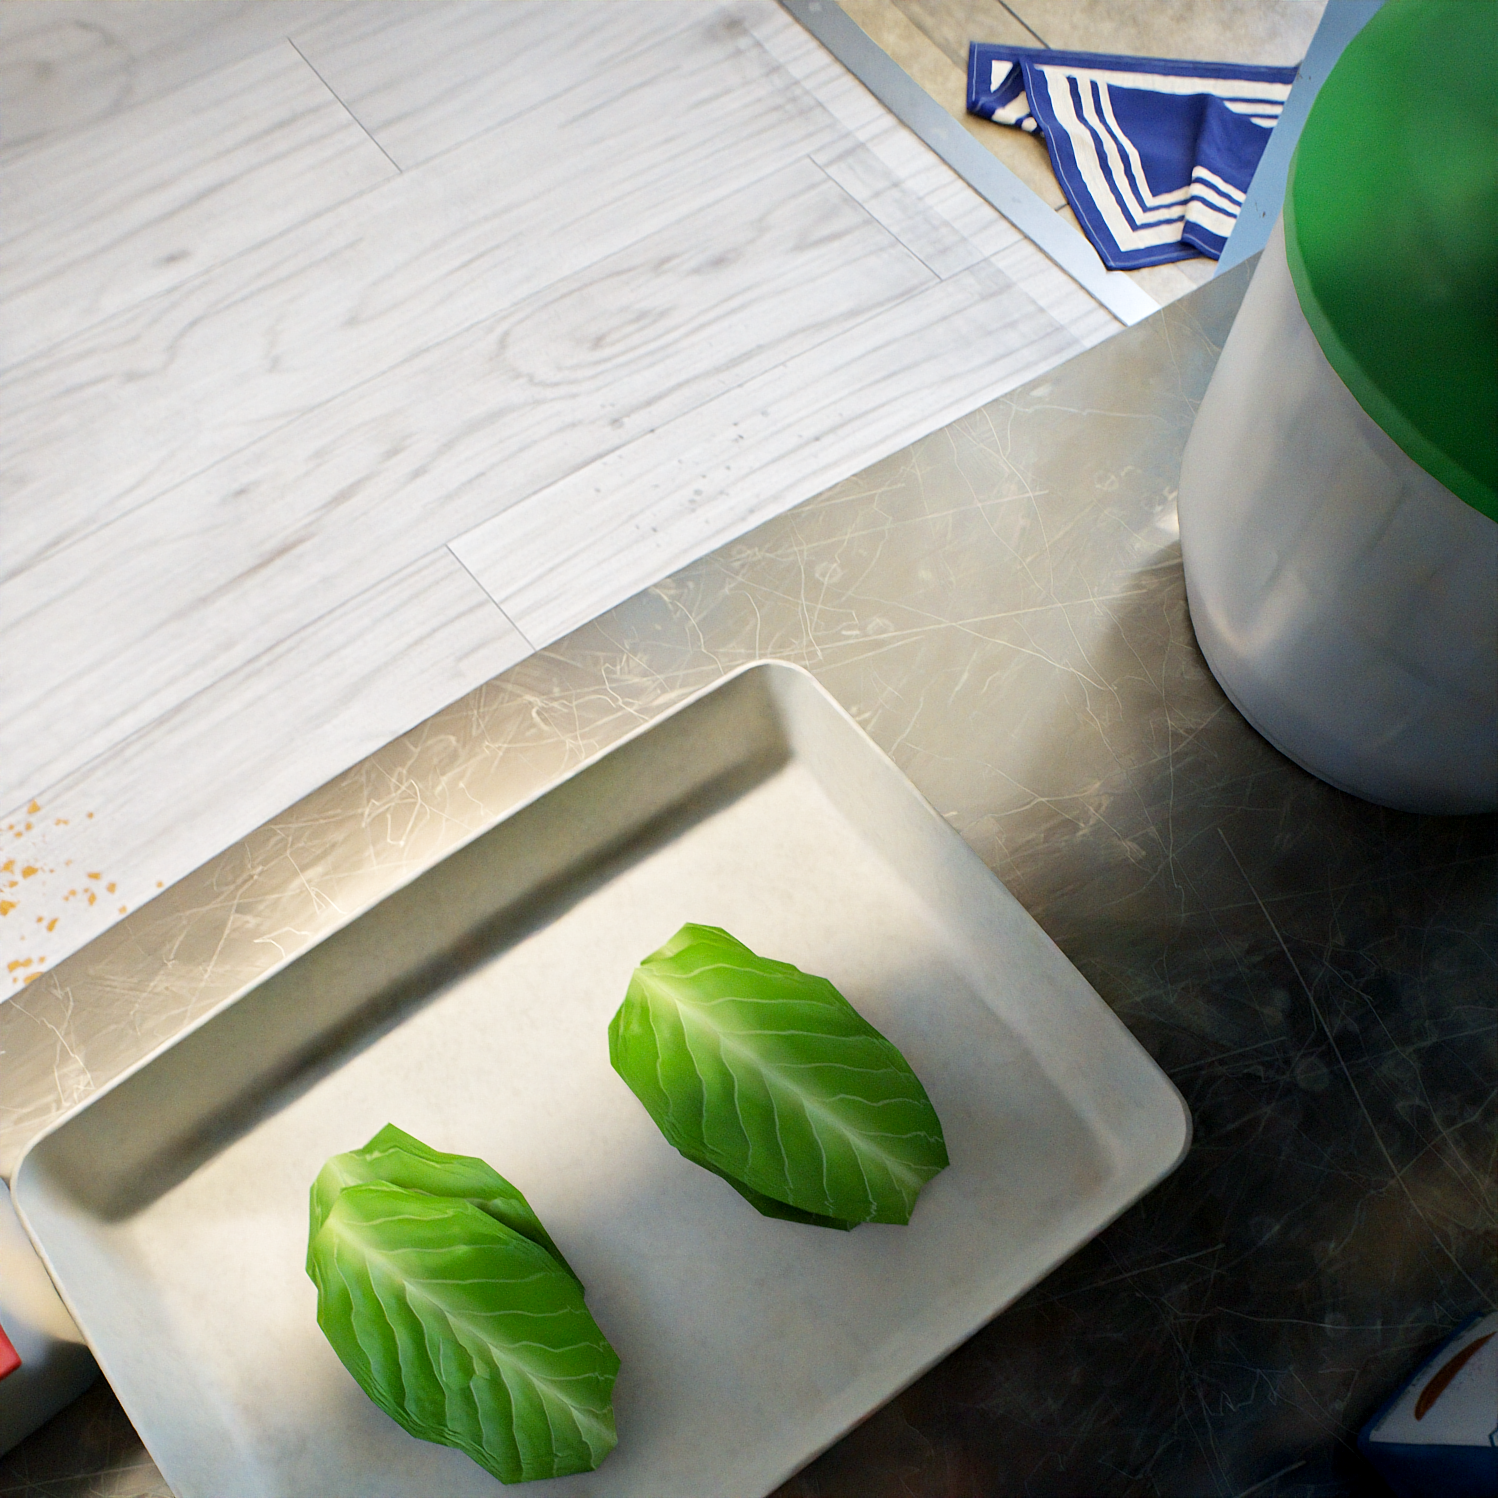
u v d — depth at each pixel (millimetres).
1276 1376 370
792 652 436
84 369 773
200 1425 339
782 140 845
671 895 406
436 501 745
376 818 415
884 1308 371
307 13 867
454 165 831
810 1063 371
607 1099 386
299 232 810
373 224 814
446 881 367
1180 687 437
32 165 819
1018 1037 394
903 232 821
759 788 417
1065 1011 367
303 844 412
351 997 382
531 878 396
